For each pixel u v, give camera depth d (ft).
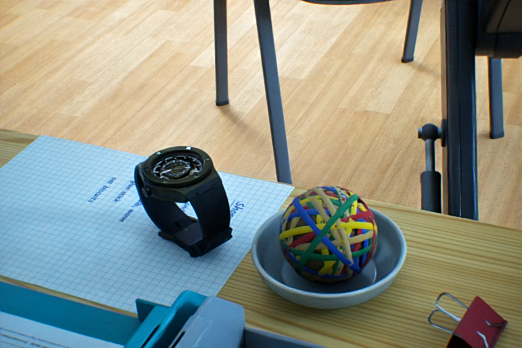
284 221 1.667
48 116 7.209
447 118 3.471
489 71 6.372
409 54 7.588
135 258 1.833
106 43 8.297
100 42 8.322
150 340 1.329
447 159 3.436
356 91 7.273
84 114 7.204
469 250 1.798
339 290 1.695
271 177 6.304
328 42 8.057
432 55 7.732
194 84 7.528
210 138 6.788
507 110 6.892
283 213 1.804
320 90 7.321
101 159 2.156
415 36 7.473
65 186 2.067
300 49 7.970
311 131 6.792
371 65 7.639
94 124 7.061
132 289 1.752
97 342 1.601
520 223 5.713
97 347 1.591
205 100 7.287
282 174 6.059
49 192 2.050
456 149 3.394
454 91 3.447
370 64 7.655
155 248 1.857
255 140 6.729
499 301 1.670
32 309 1.703
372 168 6.329
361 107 7.053
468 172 3.370
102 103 7.340
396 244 1.725
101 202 2.005
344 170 6.327
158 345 1.355
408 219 1.894
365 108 7.037
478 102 7.018
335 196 1.643
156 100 7.332
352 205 1.637
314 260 1.625
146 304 1.624
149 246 1.863
